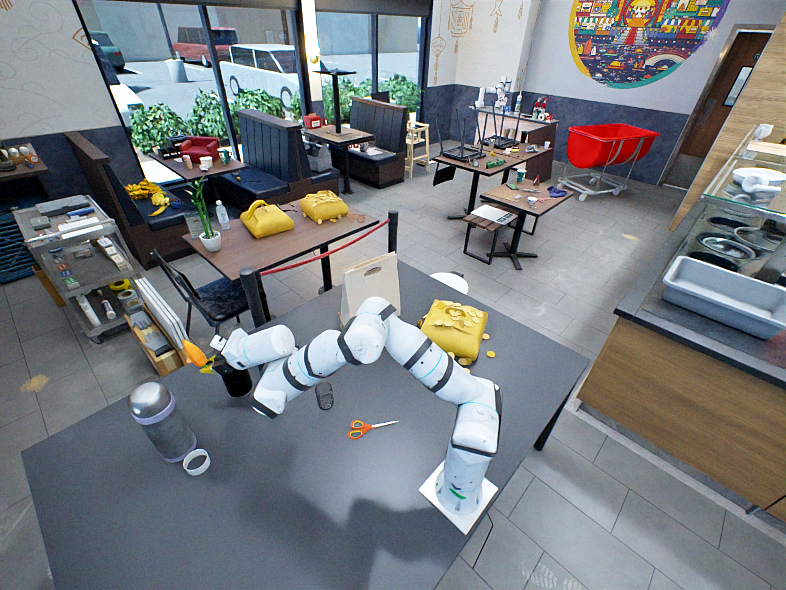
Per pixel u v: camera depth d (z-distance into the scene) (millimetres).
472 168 3930
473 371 1619
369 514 1137
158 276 3447
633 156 5090
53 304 3074
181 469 1231
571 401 2437
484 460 934
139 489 1175
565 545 1757
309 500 1164
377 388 1528
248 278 1778
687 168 5665
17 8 2977
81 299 2519
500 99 5979
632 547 1759
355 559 1041
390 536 1090
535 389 1549
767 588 1645
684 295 1844
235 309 2398
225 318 2344
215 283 2622
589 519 1854
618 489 1979
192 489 1181
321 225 2745
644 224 4708
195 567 1014
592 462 2098
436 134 7495
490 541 1761
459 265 3769
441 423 1404
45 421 2200
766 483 1751
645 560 1717
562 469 2059
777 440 1642
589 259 3949
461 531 1103
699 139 5427
